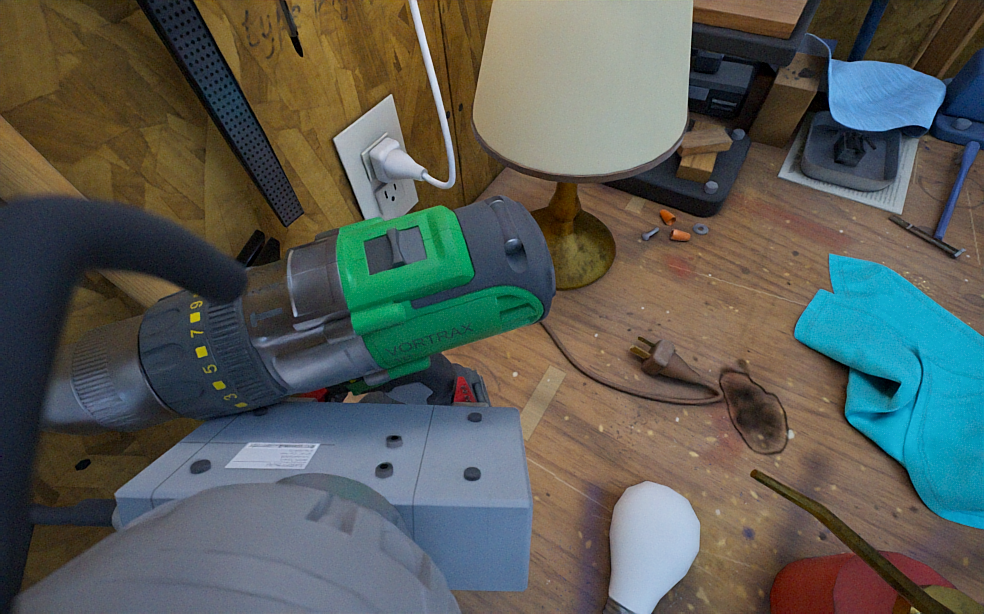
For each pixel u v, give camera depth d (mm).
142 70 209
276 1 229
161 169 234
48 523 147
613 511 311
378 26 315
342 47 297
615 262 477
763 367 397
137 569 68
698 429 369
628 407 383
